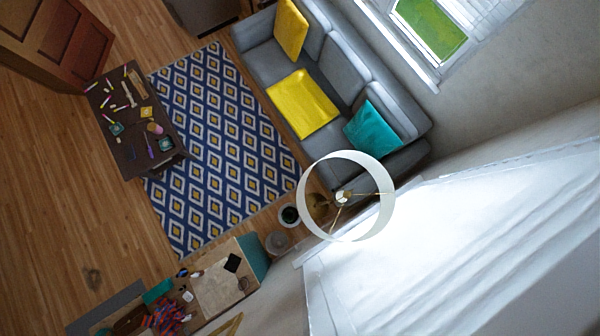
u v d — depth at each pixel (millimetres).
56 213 2189
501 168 712
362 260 715
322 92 2016
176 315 1226
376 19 1594
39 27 1944
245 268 1336
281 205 2210
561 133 732
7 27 1755
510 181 584
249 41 2099
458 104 1401
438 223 629
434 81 1474
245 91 2508
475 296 334
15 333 1944
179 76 2553
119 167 1842
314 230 838
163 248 2113
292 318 664
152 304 1290
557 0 817
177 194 2230
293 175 2278
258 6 2482
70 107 2463
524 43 964
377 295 480
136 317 1244
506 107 1166
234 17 2698
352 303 511
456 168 1140
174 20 2520
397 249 617
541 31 897
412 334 328
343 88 1835
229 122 2417
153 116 1952
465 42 1225
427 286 412
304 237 2138
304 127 1928
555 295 236
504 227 437
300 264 1204
